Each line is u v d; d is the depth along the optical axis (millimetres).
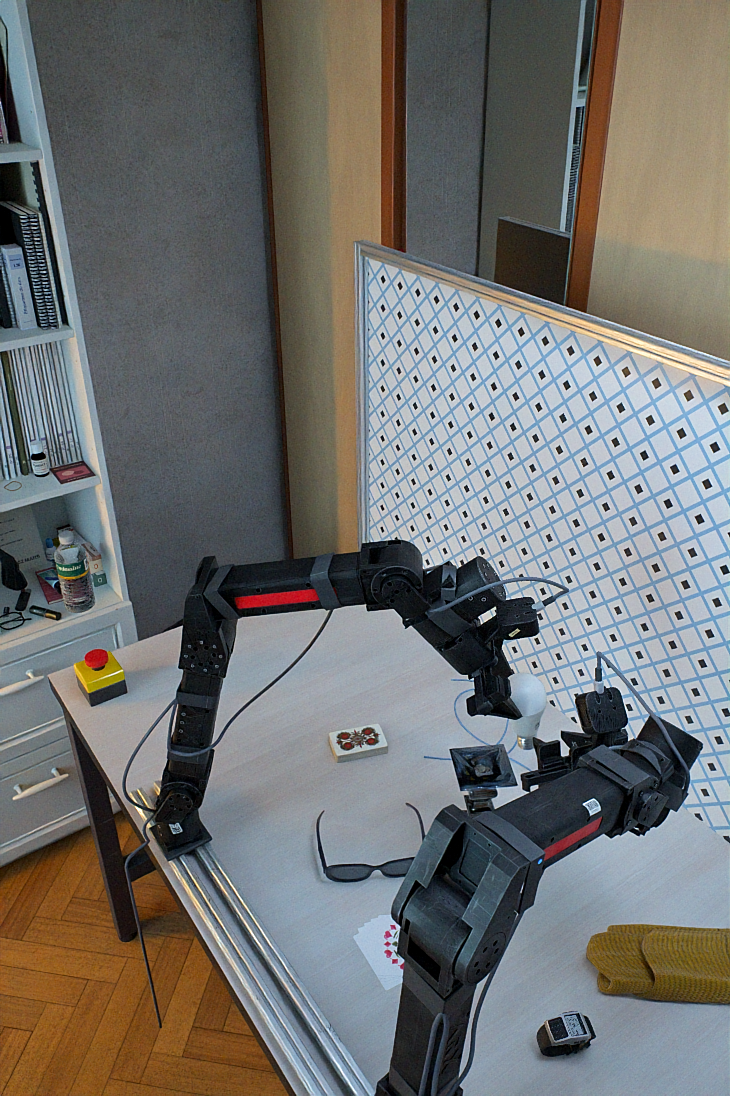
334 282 2046
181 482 2432
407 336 1626
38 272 1678
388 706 1596
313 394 2280
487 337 1446
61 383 1873
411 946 779
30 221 1635
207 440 2423
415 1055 822
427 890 768
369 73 1726
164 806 1243
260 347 2396
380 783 1440
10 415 1840
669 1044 1080
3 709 1987
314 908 1244
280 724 1558
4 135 1615
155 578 2516
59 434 1915
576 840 835
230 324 2316
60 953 2020
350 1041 1086
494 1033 1093
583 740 1117
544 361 1355
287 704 1602
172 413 2328
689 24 1178
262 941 1179
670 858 1312
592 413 1305
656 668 1352
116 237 2054
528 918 1229
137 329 2176
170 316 2211
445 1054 813
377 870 1298
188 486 2450
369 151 1799
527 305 1321
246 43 2038
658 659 1343
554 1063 1062
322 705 1599
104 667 1608
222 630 1106
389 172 1765
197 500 2487
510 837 754
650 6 1215
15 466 1897
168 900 2136
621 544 1336
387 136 1737
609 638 1419
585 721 1022
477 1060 1066
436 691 1629
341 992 1139
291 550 2670
